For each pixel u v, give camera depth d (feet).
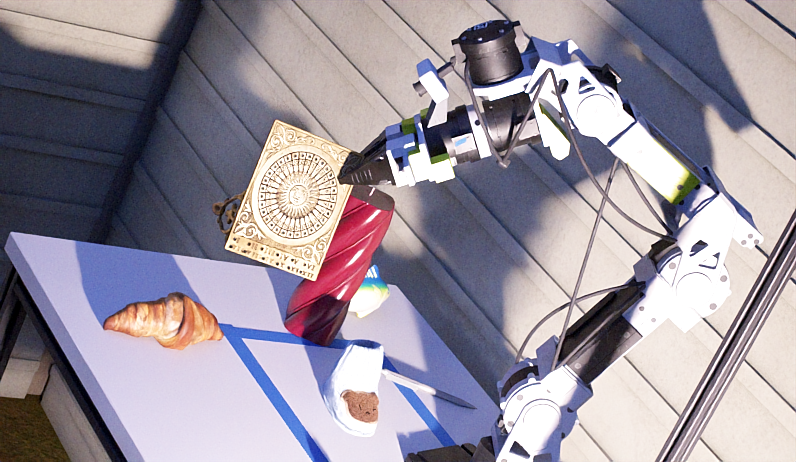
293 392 7.516
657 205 7.968
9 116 11.051
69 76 11.097
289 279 8.422
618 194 8.167
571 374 7.017
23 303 7.579
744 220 6.817
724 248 6.833
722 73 7.762
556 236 8.453
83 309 7.372
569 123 6.481
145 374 7.138
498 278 8.735
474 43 6.523
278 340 7.854
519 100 6.647
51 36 10.898
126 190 11.743
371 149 6.797
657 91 8.055
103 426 6.983
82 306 7.390
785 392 7.271
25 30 10.798
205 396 7.188
